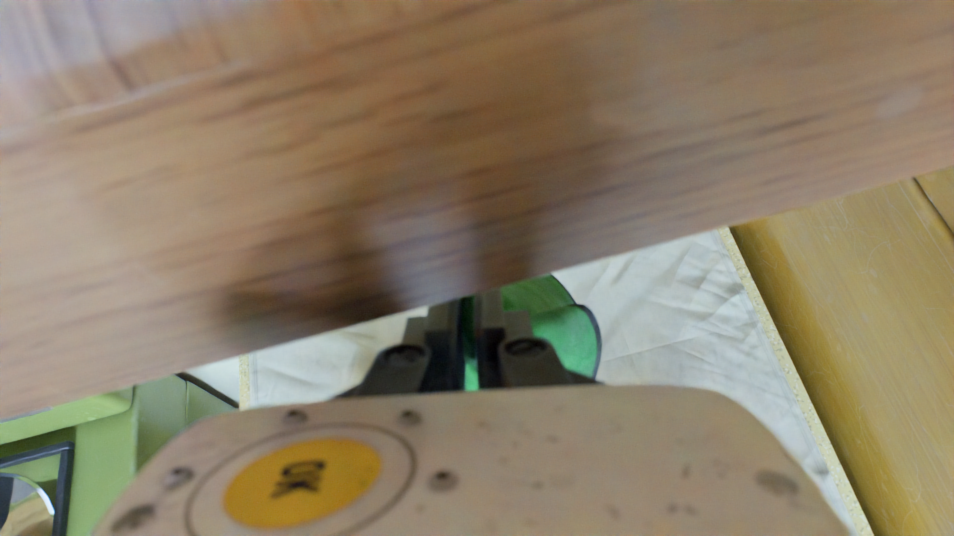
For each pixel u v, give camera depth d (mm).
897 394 487
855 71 97
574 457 89
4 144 75
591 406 104
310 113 82
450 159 95
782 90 97
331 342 704
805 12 85
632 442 93
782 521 77
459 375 155
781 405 601
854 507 554
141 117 76
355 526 77
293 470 90
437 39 76
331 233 104
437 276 123
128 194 87
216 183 89
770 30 86
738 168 113
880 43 93
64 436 742
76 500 703
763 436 95
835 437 616
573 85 87
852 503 555
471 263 121
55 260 95
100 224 91
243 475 90
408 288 124
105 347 119
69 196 85
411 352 144
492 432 97
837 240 516
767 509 79
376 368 137
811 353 621
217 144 83
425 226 108
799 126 106
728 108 98
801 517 78
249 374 701
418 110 85
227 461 95
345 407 110
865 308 501
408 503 81
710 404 104
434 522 77
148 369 130
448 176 98
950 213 377
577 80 87
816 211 537
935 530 483
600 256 130
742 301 654
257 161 87
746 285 663
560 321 219
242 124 81
